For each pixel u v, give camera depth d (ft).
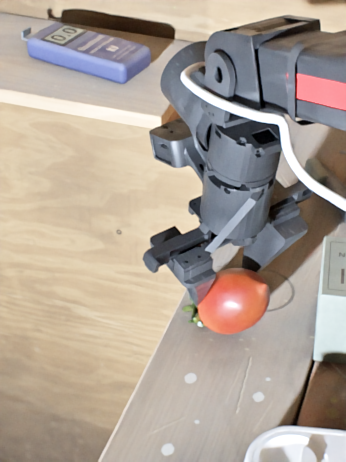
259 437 2.499
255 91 2.247
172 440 2.637
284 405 2.748
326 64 2.001
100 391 5.636
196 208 2.736
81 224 5.019
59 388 5.731
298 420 2.704
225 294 2.841
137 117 3.759
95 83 3.939
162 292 5.093
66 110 3.843
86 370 5.580
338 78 1.977
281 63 2.144
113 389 5.594
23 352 5.663
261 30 2.311
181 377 2.831
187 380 2.818
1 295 5.472
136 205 4.845
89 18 4.373
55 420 5.893
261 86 2.281
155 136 2.801
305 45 2.078
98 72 3.945
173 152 2.754
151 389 2.791
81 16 4.380
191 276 2.659
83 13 4.369
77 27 4.147
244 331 2.996
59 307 5.381
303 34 2.227
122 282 5.142
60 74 3.998
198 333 2.985
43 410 5.879
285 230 2.820
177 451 2.607
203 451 2.608
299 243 3.365
